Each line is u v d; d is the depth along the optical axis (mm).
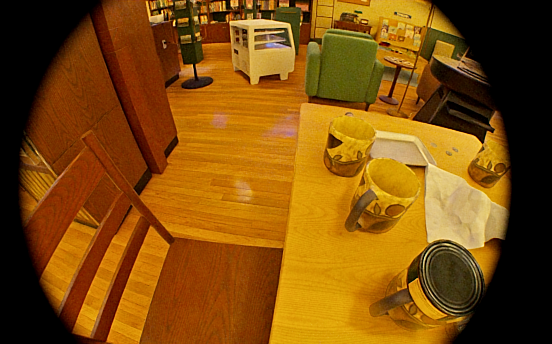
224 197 1377
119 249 1089
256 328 478
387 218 305
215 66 3428
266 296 539
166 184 1457
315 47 2043
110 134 1034
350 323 248
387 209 291
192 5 1991
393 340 224
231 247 643
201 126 1987
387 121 624
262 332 471
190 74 3177
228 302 526
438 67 1216
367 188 304
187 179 1491
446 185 399
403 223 359
